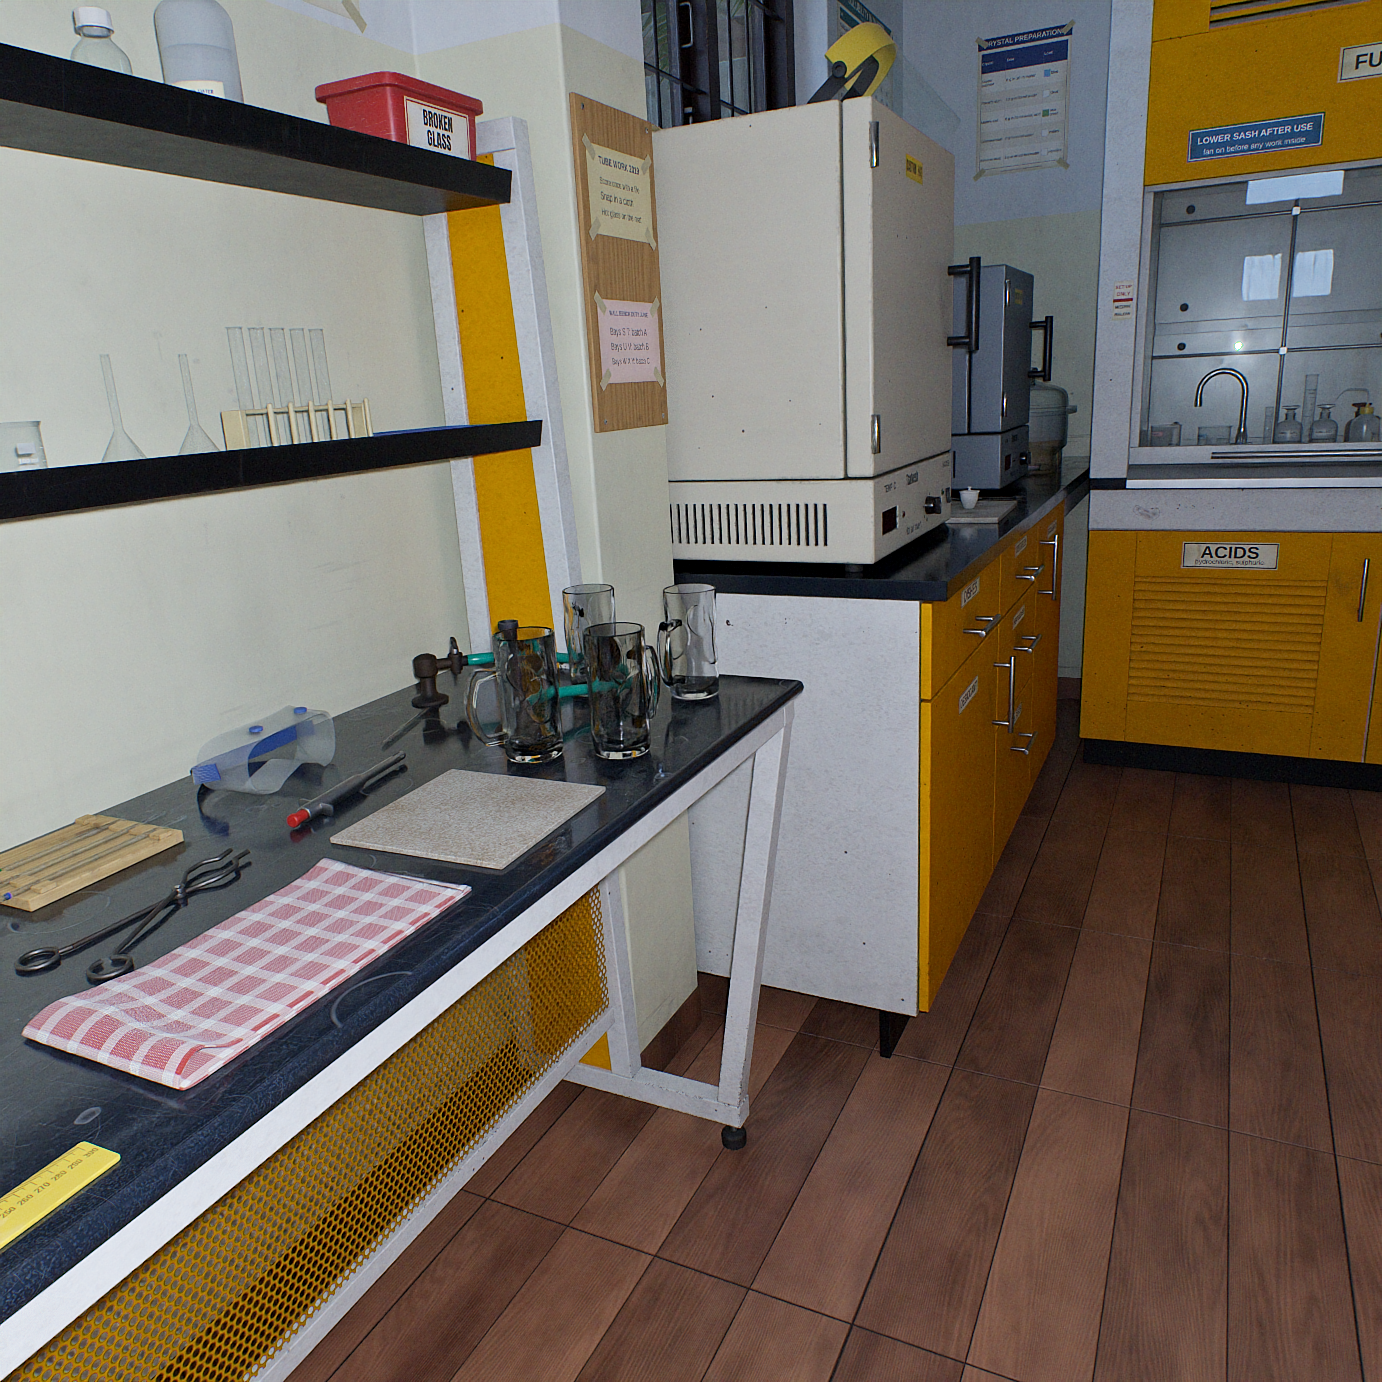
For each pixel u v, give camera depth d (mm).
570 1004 1857
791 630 1839
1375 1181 1630
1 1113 669
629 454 1709
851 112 1592
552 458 1569
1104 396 2978
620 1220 1637
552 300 1568
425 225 1557
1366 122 2568
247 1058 711
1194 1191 1630
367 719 1451
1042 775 3306
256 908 911
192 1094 677
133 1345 1013
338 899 918
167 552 1251
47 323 1105
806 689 1857
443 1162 1426
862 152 1600
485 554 1678
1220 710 3101
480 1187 1722
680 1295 1496
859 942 1947
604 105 1550
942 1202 1637
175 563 1262
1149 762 3298
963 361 2675
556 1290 1516
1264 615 2992
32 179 1081
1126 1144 1736
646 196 1676
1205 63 2675
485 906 903
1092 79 3469
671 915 1973
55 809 1151
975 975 2241
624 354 1651
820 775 1890
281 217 1363
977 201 3715
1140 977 2200
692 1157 1761
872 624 1772
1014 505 2506
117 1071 705
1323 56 2570
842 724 1845
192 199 1246
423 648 1671
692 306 1780
